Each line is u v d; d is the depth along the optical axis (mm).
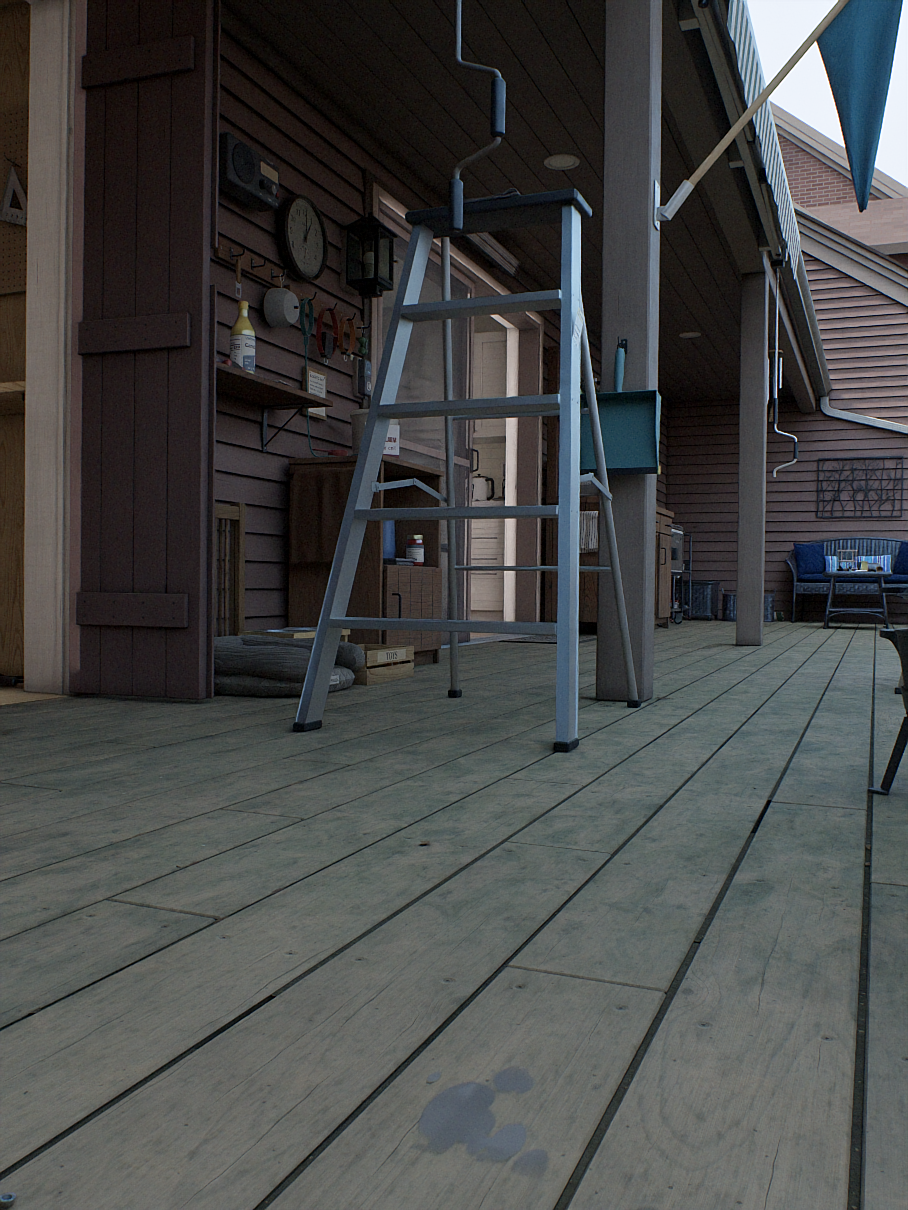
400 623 2234
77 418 2850
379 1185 557
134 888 1102
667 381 9805
